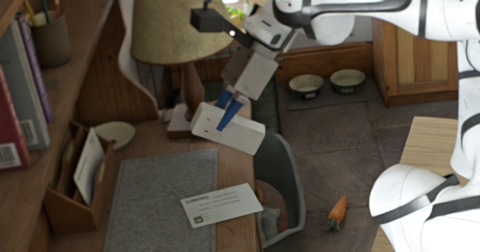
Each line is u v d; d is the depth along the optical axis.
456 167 1.779
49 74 1.466
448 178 1.088
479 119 1.099
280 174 3.193
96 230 1.709
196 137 1.990
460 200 1.048
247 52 1.462
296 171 3.076
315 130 3.621
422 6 1.253
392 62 3.559
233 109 1.484
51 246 1.679
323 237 3.006
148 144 1.983
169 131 1.979
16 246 1.041
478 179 1.055
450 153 1.844
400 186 1.103
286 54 3.913
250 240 1.647
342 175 3.321
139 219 1.725
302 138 3.574
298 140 3.564
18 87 1.167
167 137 2.002
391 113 3.697
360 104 3.784
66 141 1.816
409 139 1.903
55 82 1.434
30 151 1.239
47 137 1.245
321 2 1.293
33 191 1.145
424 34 1.293
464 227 1.030
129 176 1.865
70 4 1.765
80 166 1.721
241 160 1.889
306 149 3.500
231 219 1.708
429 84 3.652
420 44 3.523
